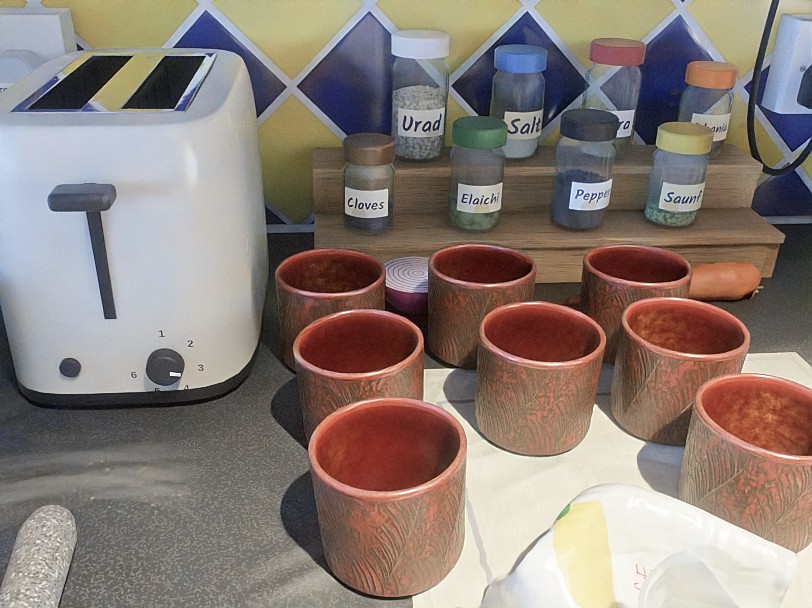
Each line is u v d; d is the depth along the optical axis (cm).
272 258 75.9
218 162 49.3
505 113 72.0
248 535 44.2
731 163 75.3
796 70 75.7
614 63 70.7
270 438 51.8
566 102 78.5
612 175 74.8
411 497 36.8
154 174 47.1
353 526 38.1
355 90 76.0
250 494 47.1
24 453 50.0
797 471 39.9
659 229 72.5
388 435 44.1
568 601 34.2
